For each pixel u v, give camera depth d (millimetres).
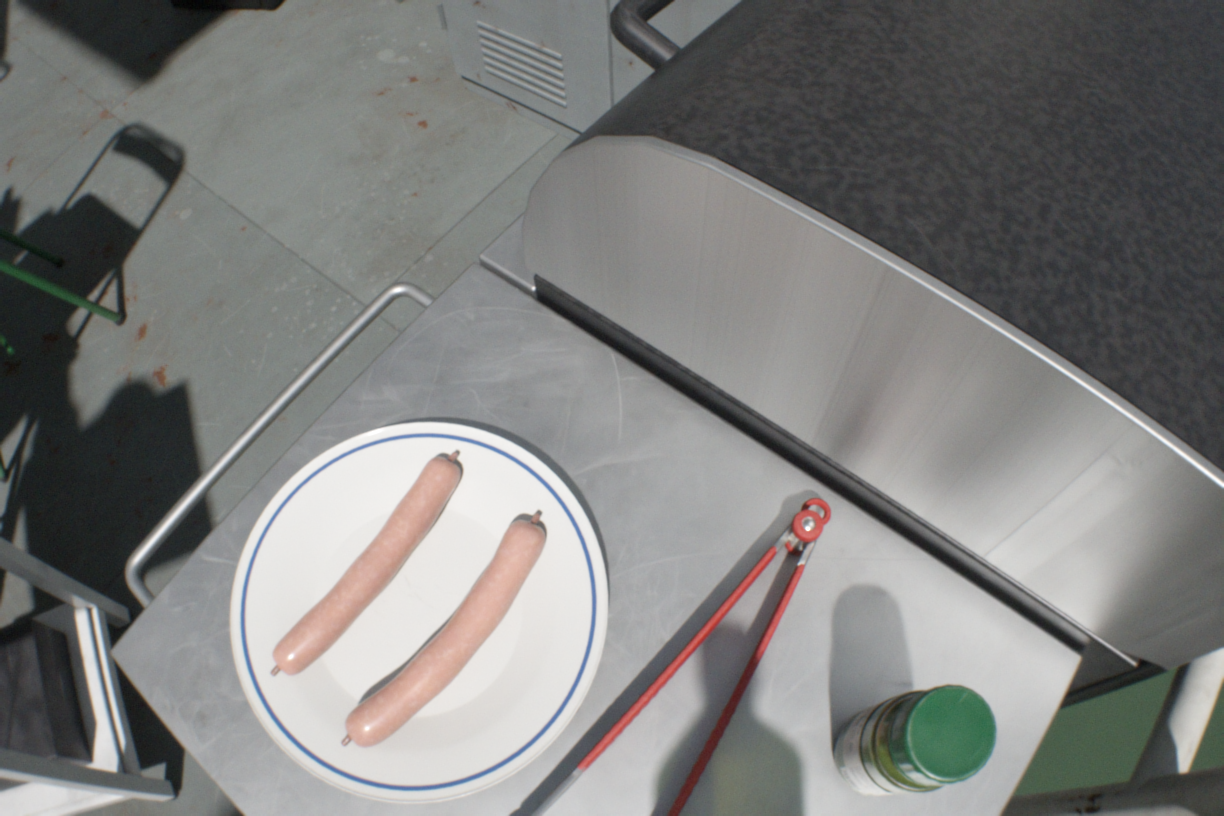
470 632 363
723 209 314
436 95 1852
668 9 1245
